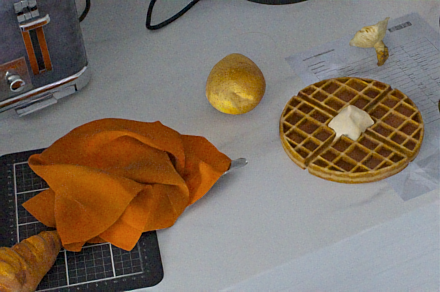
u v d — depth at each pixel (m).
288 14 1.298
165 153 1.093
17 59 1.106
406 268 1.190
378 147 1.092
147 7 1.318
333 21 1.284
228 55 1.156
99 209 1.030
